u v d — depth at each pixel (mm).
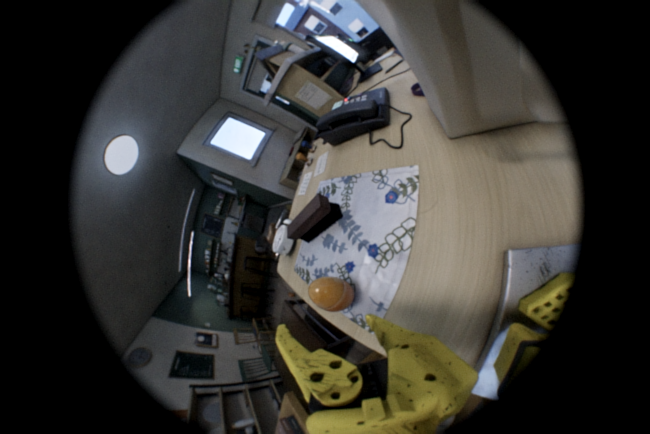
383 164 210
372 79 345
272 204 3390
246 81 1122
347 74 725
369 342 107
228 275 1841
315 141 530
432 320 69
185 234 2094
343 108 238
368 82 361
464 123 72
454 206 99
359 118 234
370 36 271
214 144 1455
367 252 181
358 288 167
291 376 411
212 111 1284
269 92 349
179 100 481
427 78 58
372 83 332
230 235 3534
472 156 81
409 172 163
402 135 183
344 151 321
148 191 564
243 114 1716
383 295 133
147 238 587
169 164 898
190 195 2067
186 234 2165
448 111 74
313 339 501
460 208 92
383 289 138
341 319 162
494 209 53
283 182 2164
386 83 262
